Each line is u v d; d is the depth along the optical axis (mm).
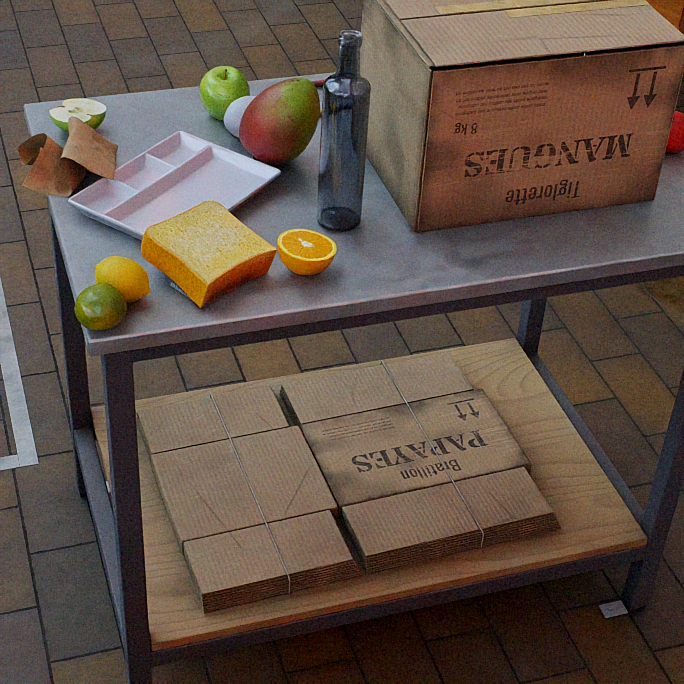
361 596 2100
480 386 2515
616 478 2367
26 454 2585
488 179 1794
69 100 1983
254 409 2382
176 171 1869
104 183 1835
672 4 3173
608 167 1846
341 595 2100
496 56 1686
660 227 1856
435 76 1668
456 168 1766
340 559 2114
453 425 2375
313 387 2437
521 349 2609
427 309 1761
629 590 2333
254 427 2345
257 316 1654
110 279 1626
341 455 2300
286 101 1845
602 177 1854
